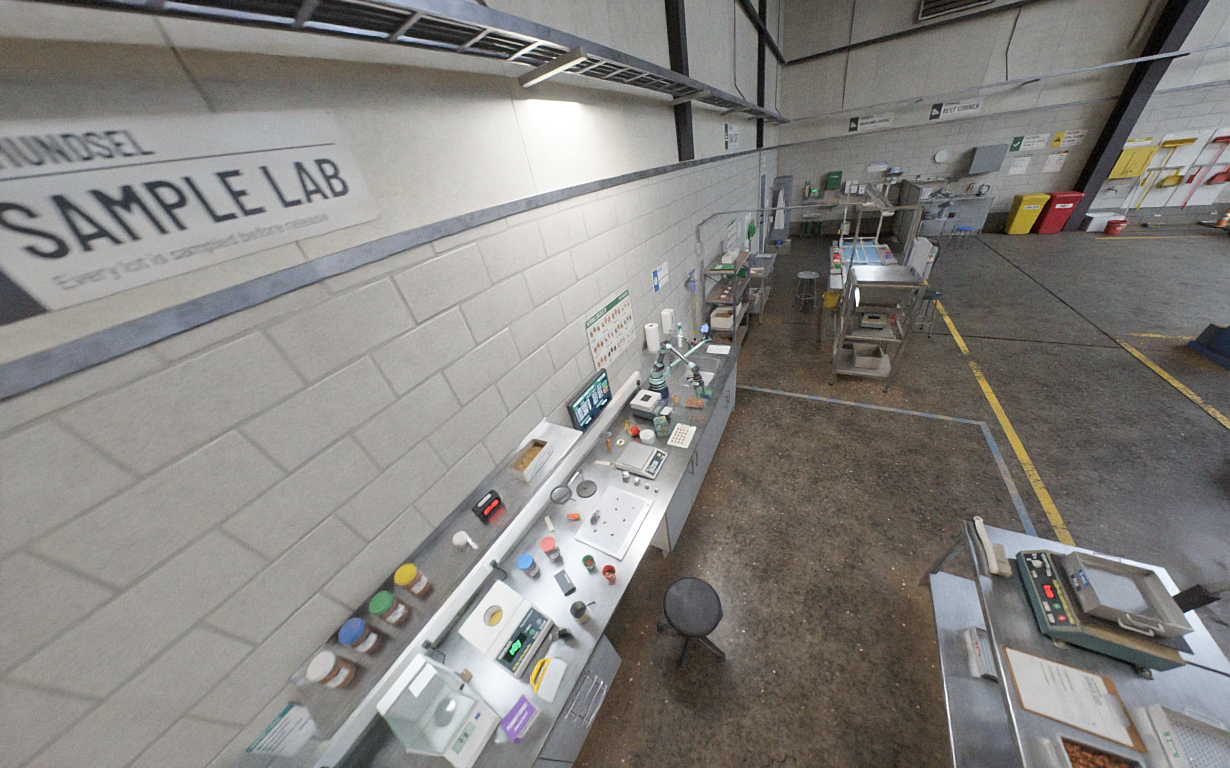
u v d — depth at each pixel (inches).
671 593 70.76
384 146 38.27
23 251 19.23
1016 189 261.35
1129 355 122.11
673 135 108.34
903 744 55.49
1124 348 126.02
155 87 22.71
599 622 57.02
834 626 74.37
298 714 38.70
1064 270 193.98
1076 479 87.51
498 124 51.40
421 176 42.96
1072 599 43.39
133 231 23.32
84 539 23.32
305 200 32.78
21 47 17.60
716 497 113.07
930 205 285.05
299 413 35.91
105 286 22.61
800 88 298.93
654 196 103.49
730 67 152.67
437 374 51.06
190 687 29.77
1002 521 83.76
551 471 63.77
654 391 108.48
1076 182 239.03
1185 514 72.85
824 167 328.16
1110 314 147.09
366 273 39.69
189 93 24.30
